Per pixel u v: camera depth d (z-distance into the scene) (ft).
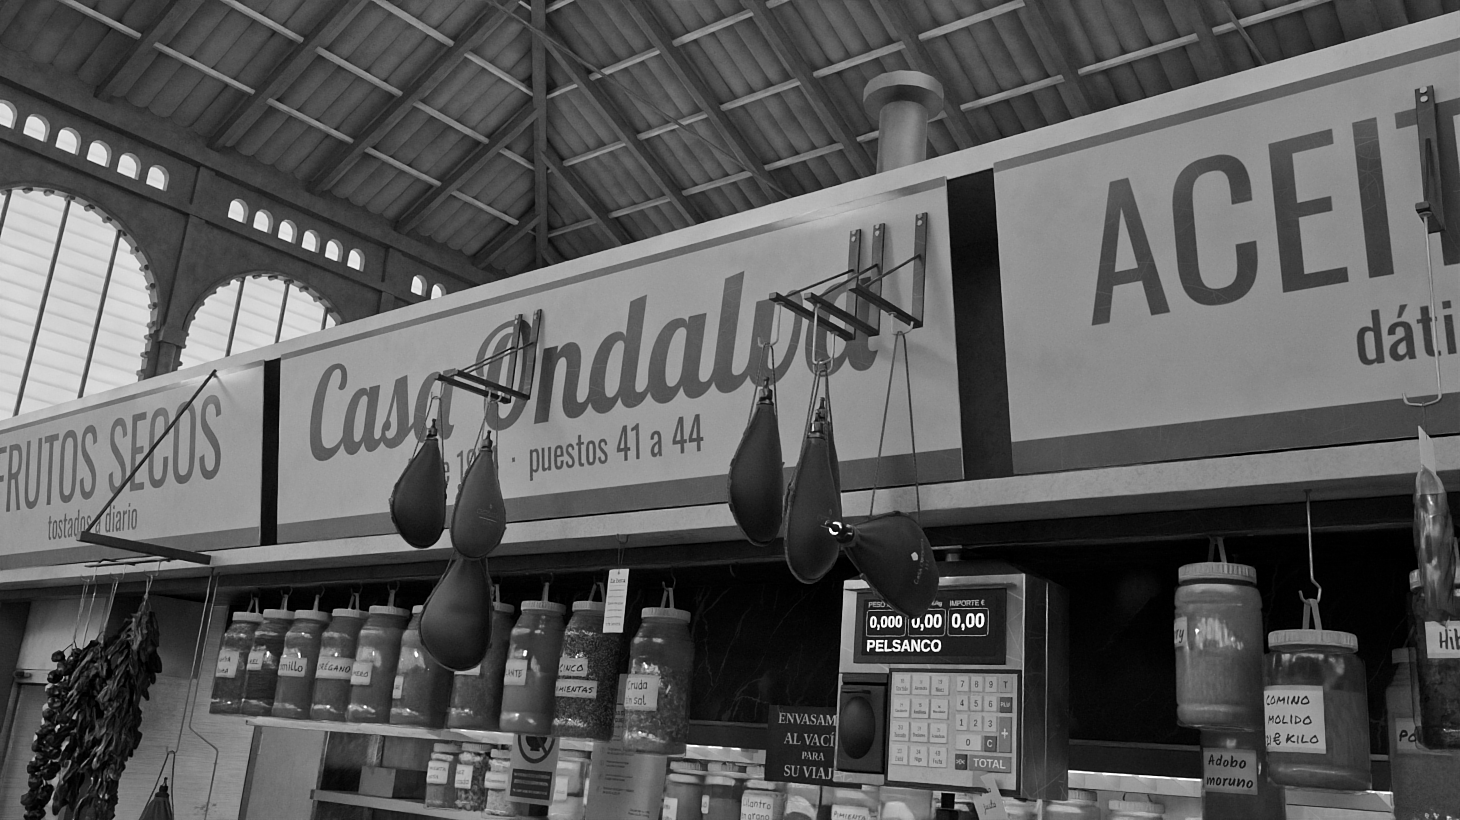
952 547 7.941
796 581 10.804
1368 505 6.434
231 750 20.547
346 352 11.687
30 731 18.234
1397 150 6.064
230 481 12.819
